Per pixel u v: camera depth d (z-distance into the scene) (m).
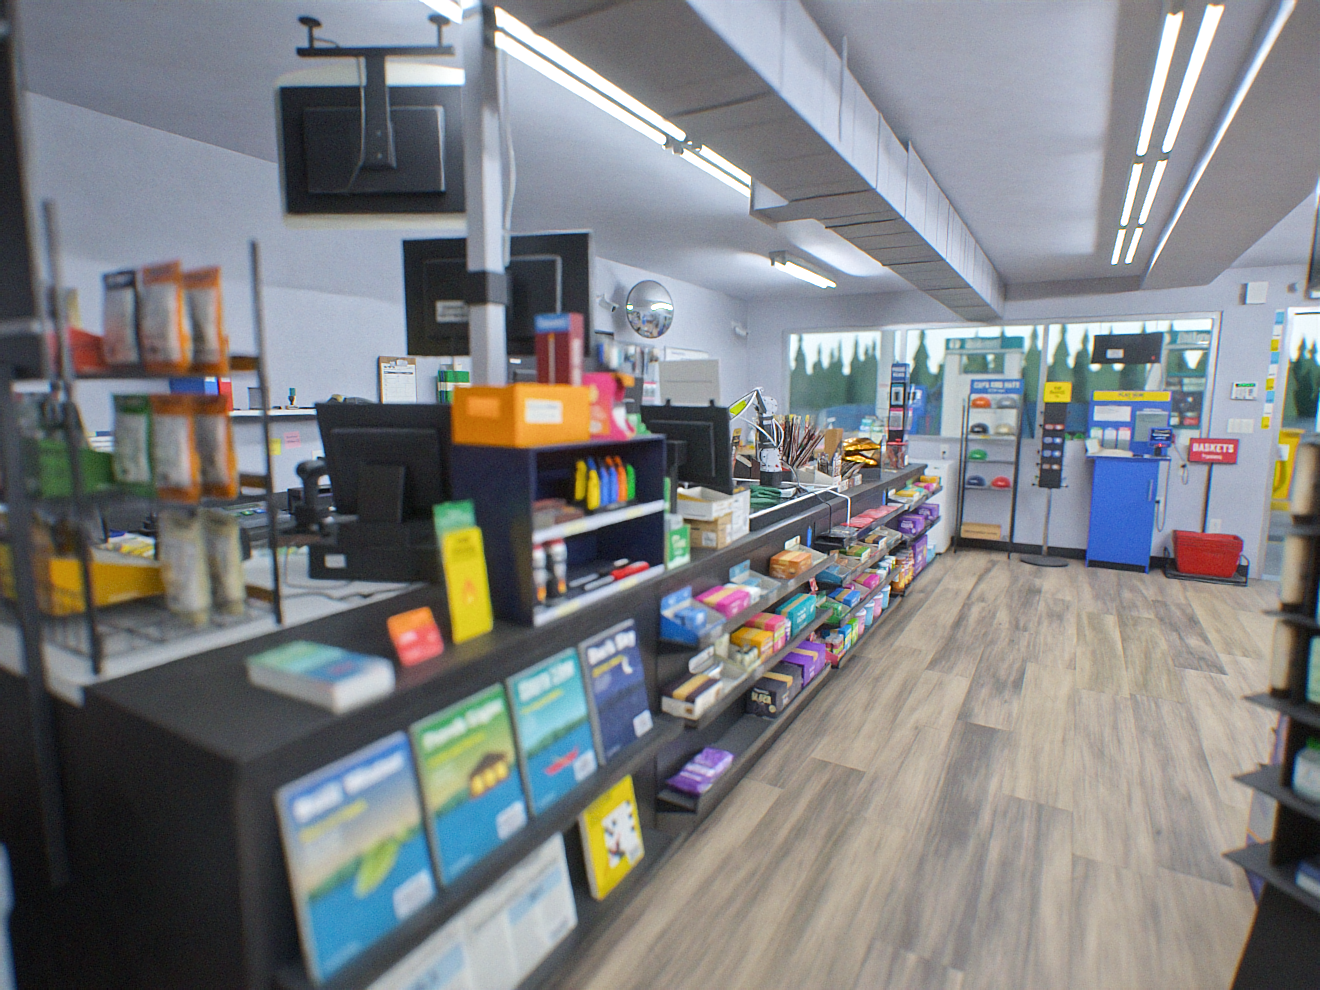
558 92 2.394
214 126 2.721
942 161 3.071
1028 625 4.487
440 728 1.245
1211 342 5.703
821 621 2.788
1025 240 4.610
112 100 2.484
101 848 1.212
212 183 2.939
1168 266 4.839
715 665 2.193
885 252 3.496
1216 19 1.742
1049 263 5.398
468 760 1.288
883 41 2.035
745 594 2.131
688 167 3.175
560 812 1.390
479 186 1.661
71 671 1.239
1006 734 3.036
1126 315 5.969
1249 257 5.118
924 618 4.614
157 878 1.112
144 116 2.626
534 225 4.287
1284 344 5.458
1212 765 2.791
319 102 2.001
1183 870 2.170
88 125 2.566
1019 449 6.434
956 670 3.742
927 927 1.930
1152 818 2.437
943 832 2.351
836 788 2.610
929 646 4.098
